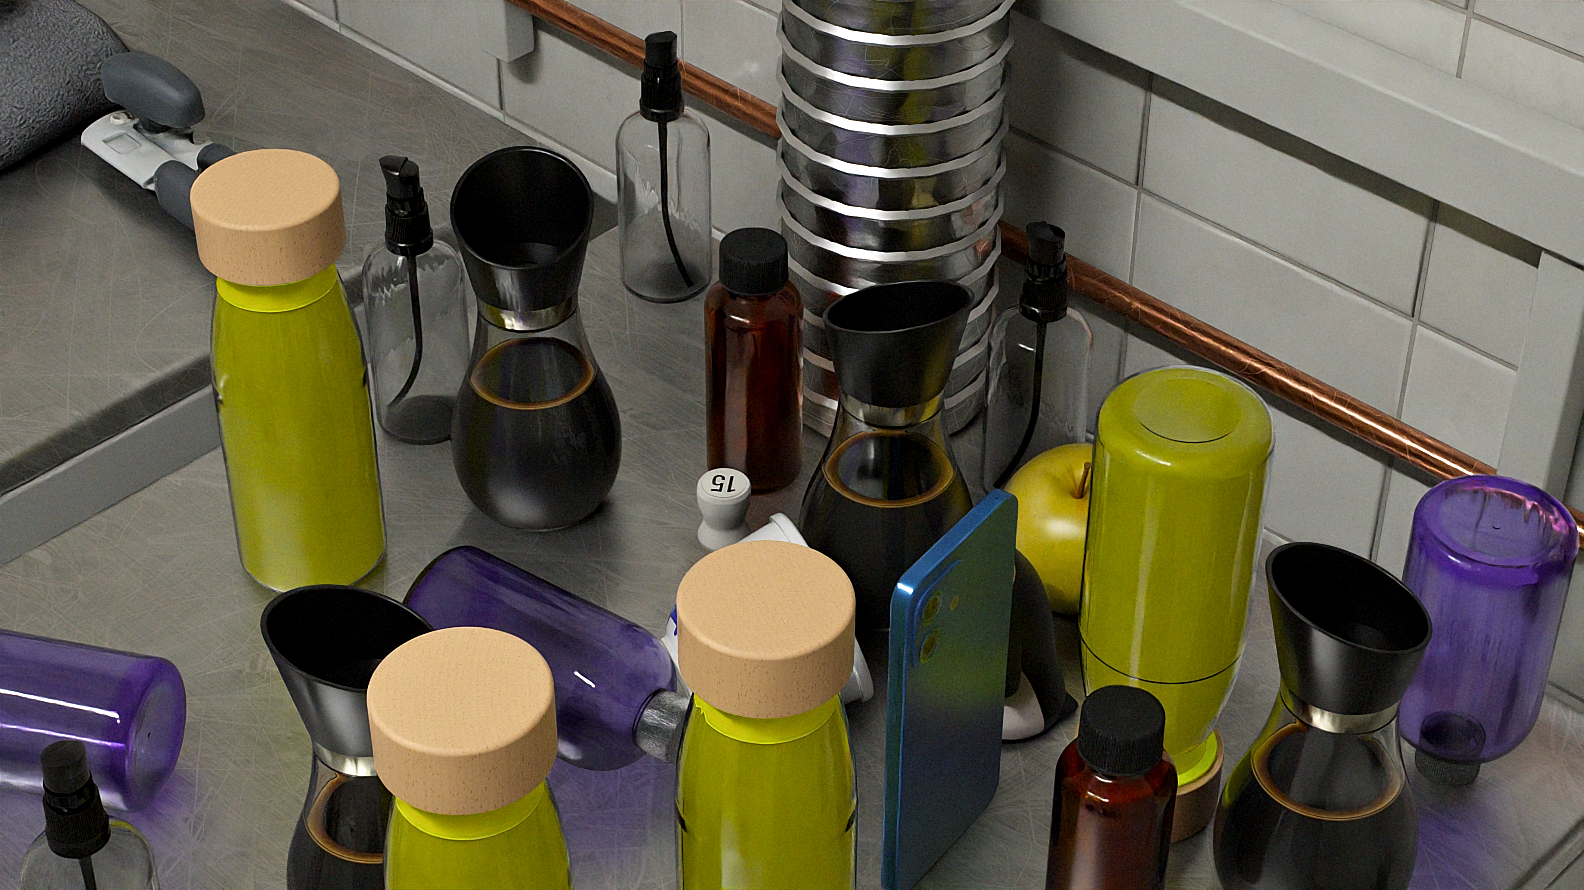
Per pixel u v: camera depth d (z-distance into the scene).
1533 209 1.103
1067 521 1.179
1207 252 1.291
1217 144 1.256
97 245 1.443
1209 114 1.251
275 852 1.107
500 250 1.220
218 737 1.158
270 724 1.164
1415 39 1.152
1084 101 1.303
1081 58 1.291
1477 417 1.221
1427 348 1.224
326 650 1.004
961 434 1.322
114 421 1.345
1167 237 1.305
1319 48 1.154
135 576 1.238
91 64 1.519
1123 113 1.288
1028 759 1.151
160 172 1.447
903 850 1.070
